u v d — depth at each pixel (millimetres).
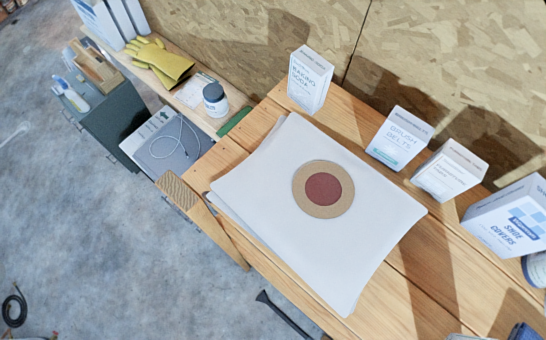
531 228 347
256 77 861
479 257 440
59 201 2207
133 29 1060
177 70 979
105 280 1969
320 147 501
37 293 1915
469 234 455
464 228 459
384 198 450
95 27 1040
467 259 439
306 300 718
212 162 510
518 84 360
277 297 1933
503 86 379
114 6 935
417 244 451
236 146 523
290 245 428
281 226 441
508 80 368
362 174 472
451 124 499
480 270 431
